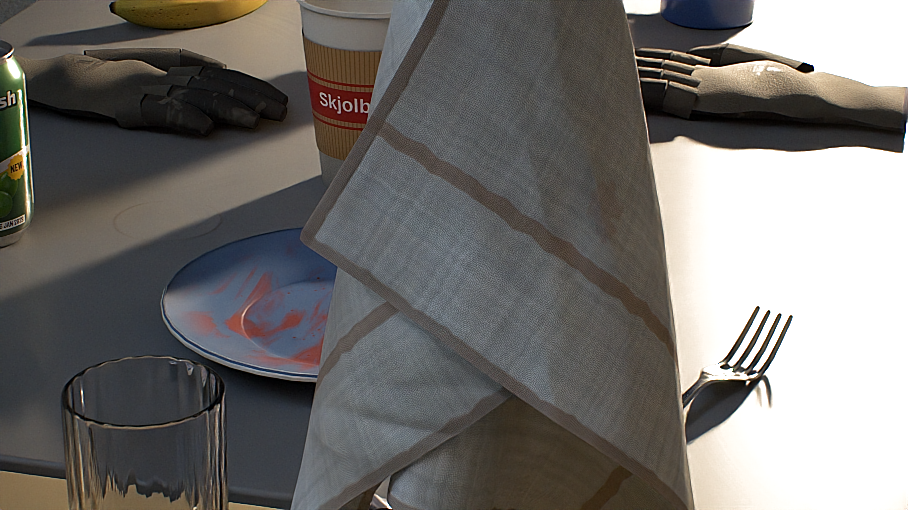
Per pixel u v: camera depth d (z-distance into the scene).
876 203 1.312
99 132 1.416
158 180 1.335
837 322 1.148
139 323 1.137
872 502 0.966
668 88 1.442
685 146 1.403
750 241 1.253
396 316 0.753
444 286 0.740
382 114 0.729
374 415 0.766
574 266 0.738
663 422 0.771
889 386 1.077
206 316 1.114
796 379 1.083
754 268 1.215
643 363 0.759
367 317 0.762
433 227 0.737
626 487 0.852
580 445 0.850
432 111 0.726
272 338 1.107
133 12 1.618
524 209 0.732
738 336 1.130
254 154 1.380
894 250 1.242
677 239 1.254
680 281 1.197
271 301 1.151
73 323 1.136
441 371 0.749
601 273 0.742
